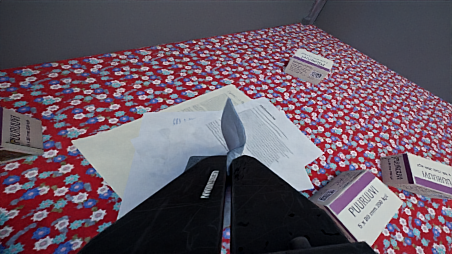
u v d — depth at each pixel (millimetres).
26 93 253
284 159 288
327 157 313
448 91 540
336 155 321
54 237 173
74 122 245
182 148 257
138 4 299
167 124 276
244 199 60
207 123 294
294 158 294
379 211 215
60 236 174
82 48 306
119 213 192
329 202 209
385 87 523
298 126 342
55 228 177
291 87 412
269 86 395
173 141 260
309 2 592
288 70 430
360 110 423
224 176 75
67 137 231
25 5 225
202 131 282
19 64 273
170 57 375
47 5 236
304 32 627
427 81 560
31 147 201
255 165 90
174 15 353
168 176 228
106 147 232
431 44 494
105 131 246
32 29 248
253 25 523
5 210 176
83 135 237
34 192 190
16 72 269
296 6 568
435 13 449
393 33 537
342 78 494
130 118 268
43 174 201
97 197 200
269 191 66
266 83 399
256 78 401
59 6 244
